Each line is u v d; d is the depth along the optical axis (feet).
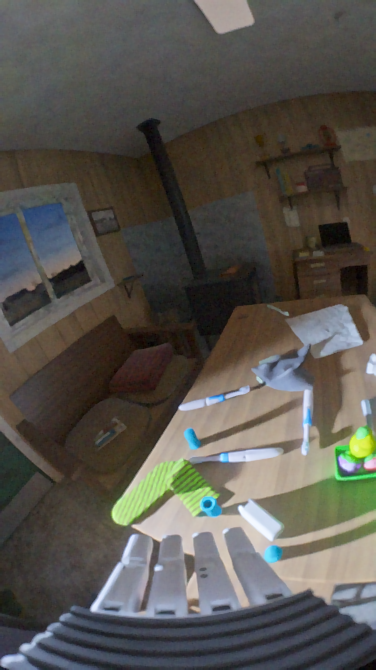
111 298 6.317
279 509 0.993
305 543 0.719
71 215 5.344
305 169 5.388
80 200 5.241
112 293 6.360
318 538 0.710
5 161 3.166
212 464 1.493
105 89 2.694
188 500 1.240
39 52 0.986
